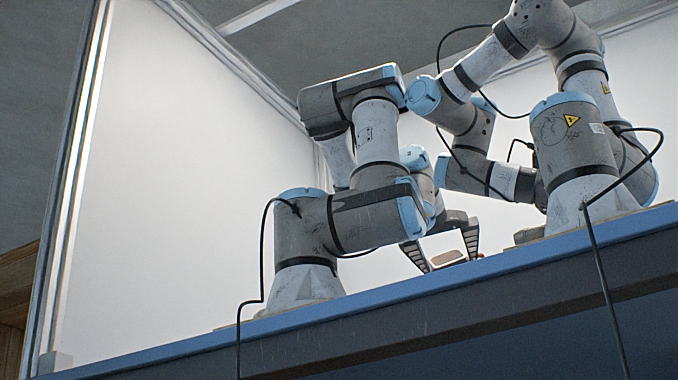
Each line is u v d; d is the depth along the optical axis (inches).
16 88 110.99
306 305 31.65
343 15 102.72
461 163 42.91
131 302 49.98
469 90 40.12
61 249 43.59
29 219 150.23
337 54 110.37
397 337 28.48
